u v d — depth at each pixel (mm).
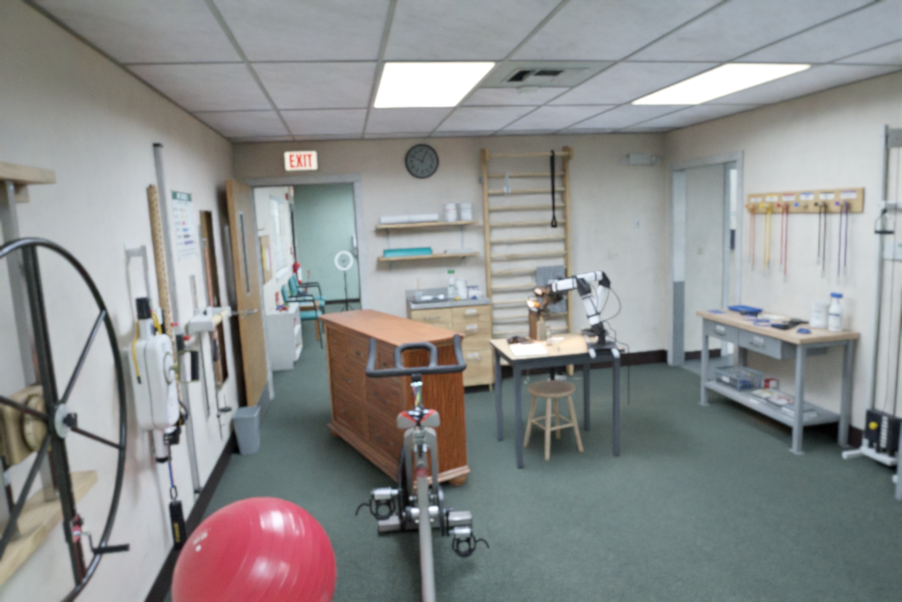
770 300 4710
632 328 6301
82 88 2225
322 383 6227
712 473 3718
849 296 3941
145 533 2546
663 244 6236
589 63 3031
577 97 3961
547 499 3496
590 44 2679
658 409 4945
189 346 3482
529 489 3635
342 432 4480
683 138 5748
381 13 2149
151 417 2436
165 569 2741
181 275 3421
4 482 1408
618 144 6000
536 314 4233
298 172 5483
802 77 3569
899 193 3515
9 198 1522
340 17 2167
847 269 3942
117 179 2529
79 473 1828
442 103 3965
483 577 2770
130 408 2493
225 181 4923
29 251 1445
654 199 6150
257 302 5280
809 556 2785
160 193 3087
